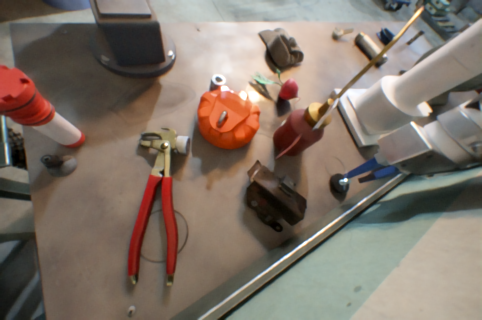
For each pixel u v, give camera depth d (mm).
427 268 135
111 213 233
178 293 220
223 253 251
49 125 200
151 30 257
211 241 253
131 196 248
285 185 272
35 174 227
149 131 278
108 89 301
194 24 429
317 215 316
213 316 182
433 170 237
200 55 393
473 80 510
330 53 553
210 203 273
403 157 216
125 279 211
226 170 302
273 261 227
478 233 145
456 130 189
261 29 500
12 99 154
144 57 293
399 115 371
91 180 242
